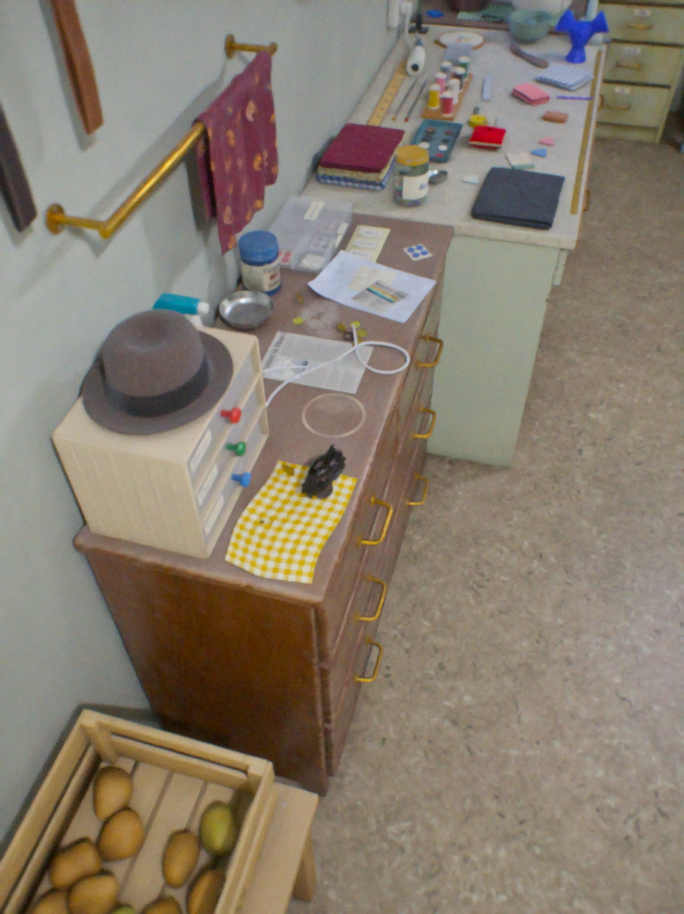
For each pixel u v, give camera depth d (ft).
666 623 6.166
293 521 3.584
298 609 3.465
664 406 7.866
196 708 4.659
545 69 7.487
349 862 5.008
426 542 6.738
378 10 7.129
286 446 3.918
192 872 3.534
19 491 3.165
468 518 6.914
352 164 5.886
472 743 5.525
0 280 2.804
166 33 3.591
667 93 11.190
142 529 3.409
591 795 5.274
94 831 3.742
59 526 3.514
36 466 3.246
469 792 5.295
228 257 4.813
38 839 3.744
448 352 6.517
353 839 5.101
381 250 5.141
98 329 3.507
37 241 2.965
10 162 2.460
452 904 4.840
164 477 3.076
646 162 11.394
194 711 4.703
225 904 3.155
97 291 3.438
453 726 5.611
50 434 3.300
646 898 4.853
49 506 3.402
